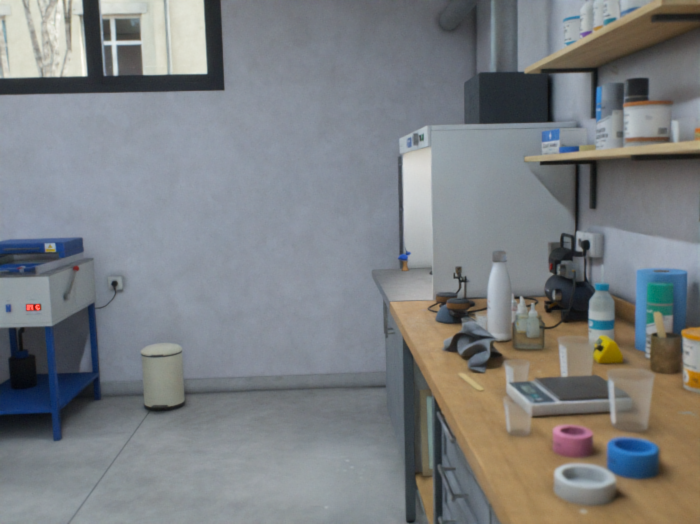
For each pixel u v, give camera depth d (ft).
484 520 5.200
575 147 8.219
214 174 15.381
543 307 8.791
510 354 6.575
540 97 10.356
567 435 4.203
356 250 15.706
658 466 3.927
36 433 13.575
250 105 15.241
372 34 15.173
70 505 10.506
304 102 15.281
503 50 10.619
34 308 12.810
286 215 15.550
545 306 8.102
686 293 6.488
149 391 14.671
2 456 12.470
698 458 4.121
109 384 15.801
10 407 13.240
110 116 15.145
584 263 8.009
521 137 9.350
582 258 7.798
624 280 8.149
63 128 15.134
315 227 15.608
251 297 15.731
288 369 15.958
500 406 5.126
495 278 7.009
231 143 15.318
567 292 7.806
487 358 6.107
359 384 16.041
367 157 15.476
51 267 13.421
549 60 8.100
